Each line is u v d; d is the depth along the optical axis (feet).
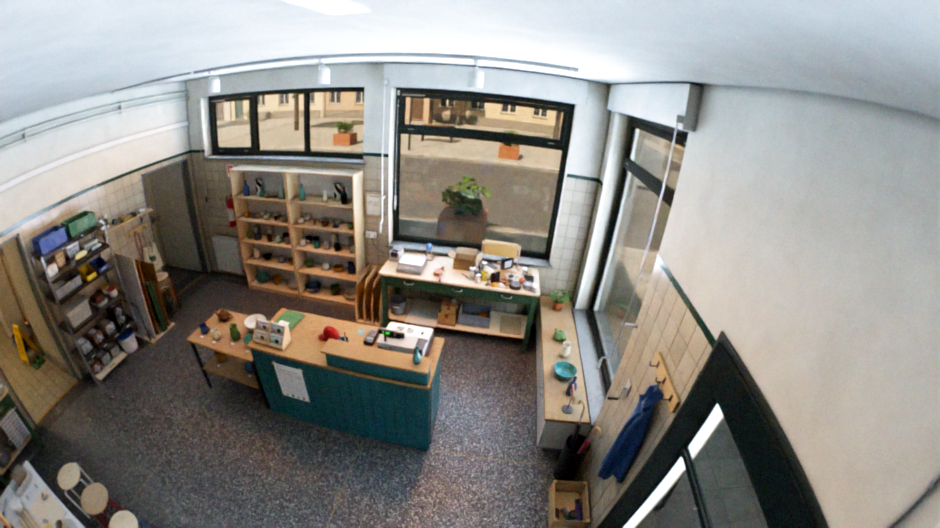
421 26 4.317
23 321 9.314
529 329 14.637
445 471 9.935
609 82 11.285
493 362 14.582
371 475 9.490
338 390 9.731
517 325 15.804
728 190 4.844
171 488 7.325
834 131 2.540
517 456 10.610
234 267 17.543
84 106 8.282
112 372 10.327
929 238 1.378
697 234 5.800
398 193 15.772
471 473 9.947
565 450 9.305
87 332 9.612
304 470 9.212
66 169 8.156
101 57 2.867
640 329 7.939
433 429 11.340
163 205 16.399
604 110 12.607
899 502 1.079
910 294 1.570
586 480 9.381
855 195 2.301
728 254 4.742
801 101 3.038
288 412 10.701
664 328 6.688
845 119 2.346
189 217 16.628
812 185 2.966
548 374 11.829
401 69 12.579
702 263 5.525
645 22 2.532
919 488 0.932
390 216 15.852
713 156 5.332
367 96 13.424
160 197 16.187
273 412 10.910
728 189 4.844
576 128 13.067
